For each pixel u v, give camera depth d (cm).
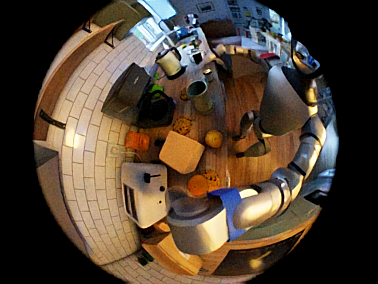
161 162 45.7
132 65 21.3
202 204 6.4
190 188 26.8
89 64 17.1
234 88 121.6
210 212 5.3
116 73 38.5
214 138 32.8
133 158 57.1
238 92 120.4
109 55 27.3
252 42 50.3
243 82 118.4
